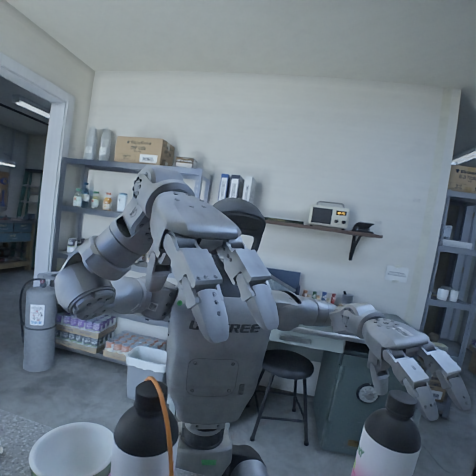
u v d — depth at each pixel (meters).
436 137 1.899
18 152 4.833
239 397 0.584
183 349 0.545
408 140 1.935
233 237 0.284
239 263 0.265
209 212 0.293
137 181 0.334
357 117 1.989
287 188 2.112
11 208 4.893
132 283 0.484
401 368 0.379
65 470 0.341
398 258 1.997
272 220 1.930
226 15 1.504
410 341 0.409
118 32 1.762
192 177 2.232
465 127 2.418
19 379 1.865
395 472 0.249
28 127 4.486
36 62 1.794
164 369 1.786
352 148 2.009
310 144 2.061
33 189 5.016
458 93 1.851
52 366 2.076
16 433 0.400
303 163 2.079
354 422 1.550
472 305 1.941
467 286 3.815
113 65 2.213
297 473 1.418
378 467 0.256
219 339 0.213
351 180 2.025
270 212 2.145
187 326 0.543
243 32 1.636
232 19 1.532
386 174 1.978
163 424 0.223
